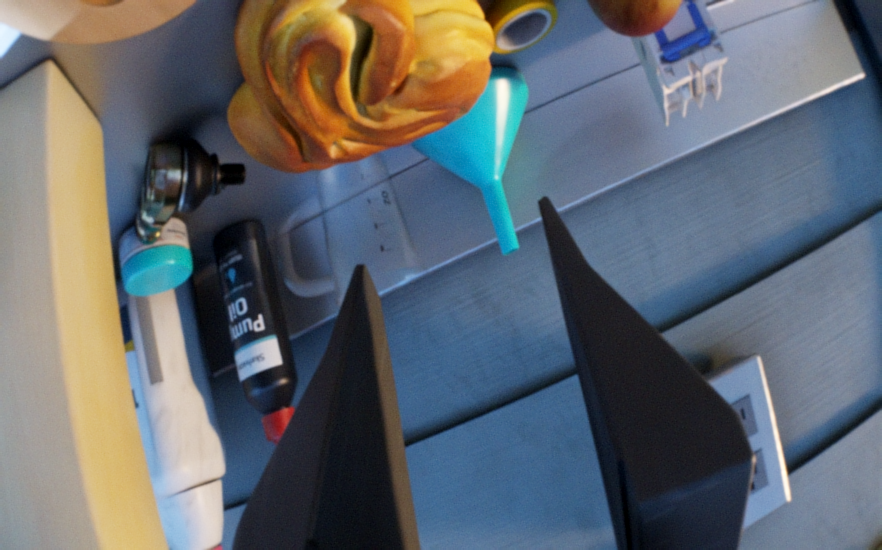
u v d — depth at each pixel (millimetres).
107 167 280
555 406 465
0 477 150
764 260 449
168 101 261
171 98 260
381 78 245
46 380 161
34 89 178
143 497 206
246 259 433
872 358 415
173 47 227
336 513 102
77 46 189
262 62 226
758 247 450
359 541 109
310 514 95
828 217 437
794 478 417
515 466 469
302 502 97
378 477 126
